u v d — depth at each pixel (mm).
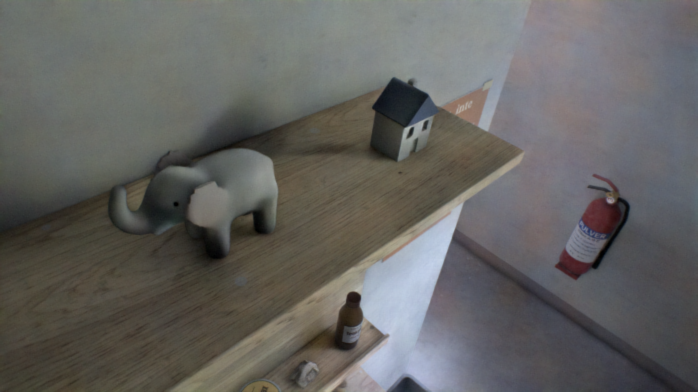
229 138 628
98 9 433
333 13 643
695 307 2173
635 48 1939
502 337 2558
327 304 1066
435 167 639
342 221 537
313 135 671
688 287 2161
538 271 2733
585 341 2591
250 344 418
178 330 408
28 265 446
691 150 1938
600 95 2110
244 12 544
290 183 581
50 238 474
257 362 973
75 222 495
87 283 437
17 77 415
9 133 434
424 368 2367
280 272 470
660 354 2388
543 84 2278
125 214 392
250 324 420
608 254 2381
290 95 667
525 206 2623
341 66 711
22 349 381
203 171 433
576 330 2643
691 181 1983
